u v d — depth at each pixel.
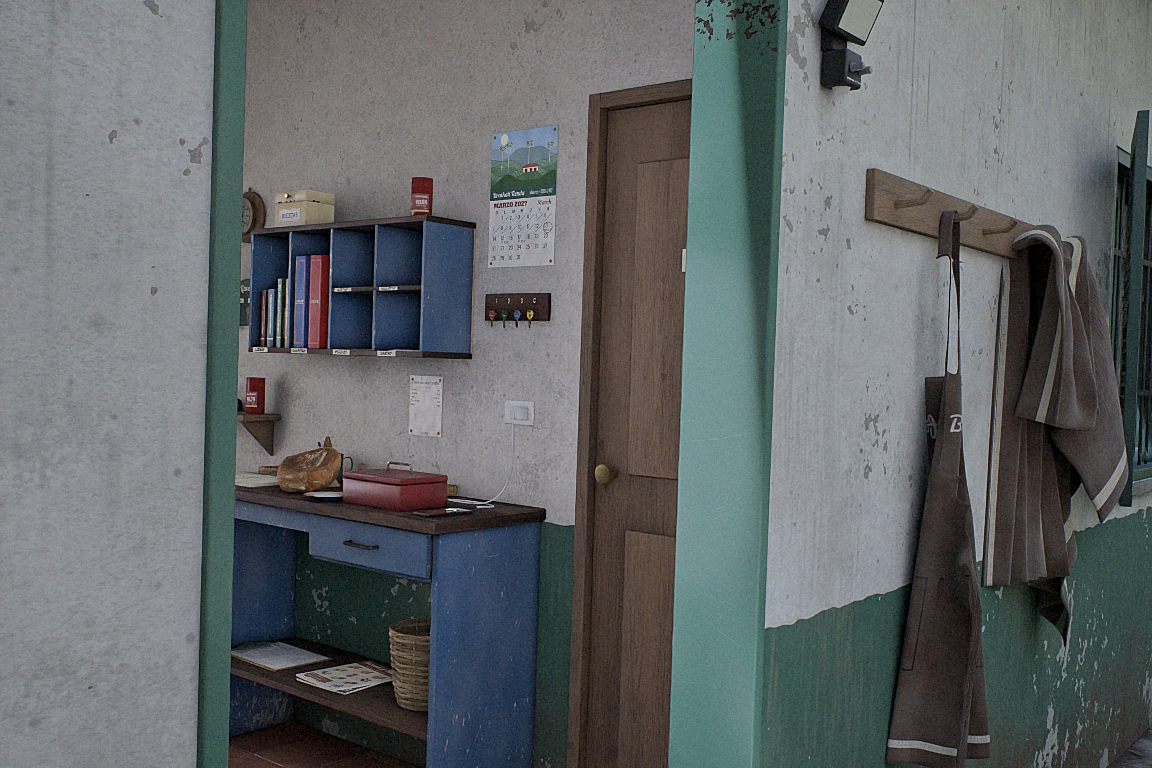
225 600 1.121
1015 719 3.055
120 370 1.039
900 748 2.409
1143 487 3.904
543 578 3.273
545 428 3.269
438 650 2.976
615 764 3.130
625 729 3.098
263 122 4.139
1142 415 4.228
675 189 2.997
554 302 3.248
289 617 3.990
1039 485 2.964
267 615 3.918
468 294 3.431
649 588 3.048
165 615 1.085
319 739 3.831
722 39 1.981
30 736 0.989
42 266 0.980
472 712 3.085
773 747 2.022
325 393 3.908
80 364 1.010
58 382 0.995
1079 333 2.893
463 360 3.482
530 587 3.249
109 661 1.043
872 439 2.288
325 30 3.912
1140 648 4.114
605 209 3.156
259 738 3.820
